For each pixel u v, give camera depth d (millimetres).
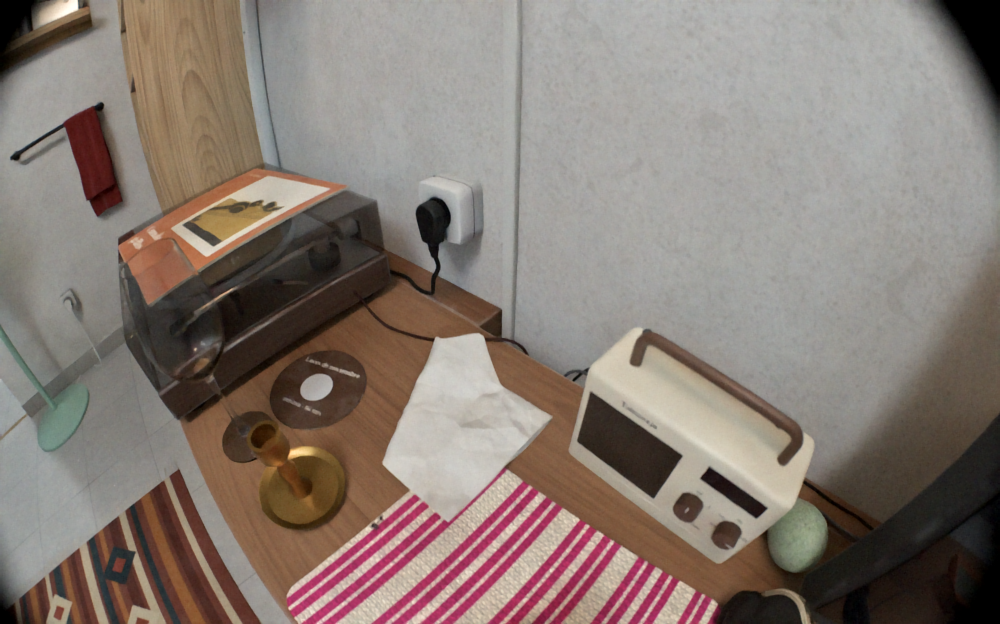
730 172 258
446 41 362
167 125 621
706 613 234
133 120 978
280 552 285
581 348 477
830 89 165
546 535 305
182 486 855
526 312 512
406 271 608
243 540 288
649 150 297
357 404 415
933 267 157
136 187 1127
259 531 297
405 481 341
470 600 263
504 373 450
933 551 88
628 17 237
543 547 297
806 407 296
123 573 606
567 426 394
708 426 250
